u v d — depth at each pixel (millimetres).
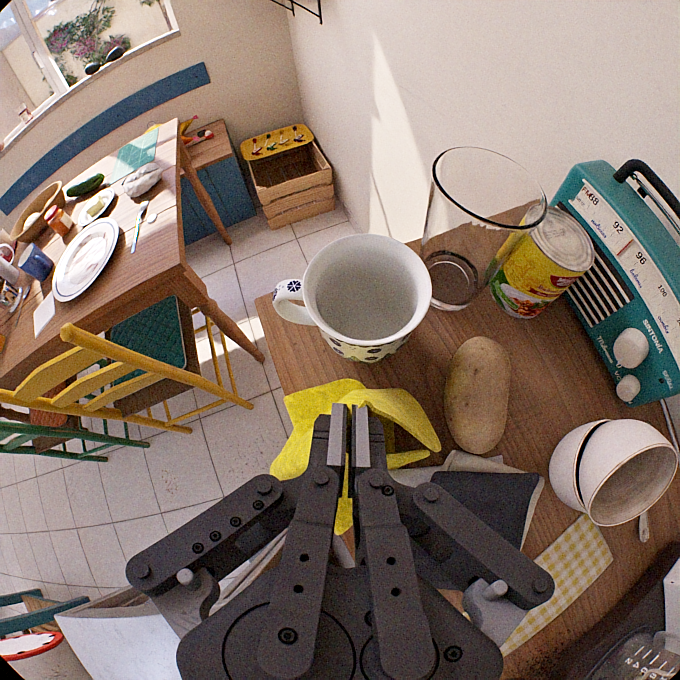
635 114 155
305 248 1438
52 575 751
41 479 990
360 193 1166
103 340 391
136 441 1012
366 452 104
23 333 493
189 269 625
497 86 319
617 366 236
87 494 989
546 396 260
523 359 276
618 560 176
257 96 1234
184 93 1018
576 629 149
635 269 180
